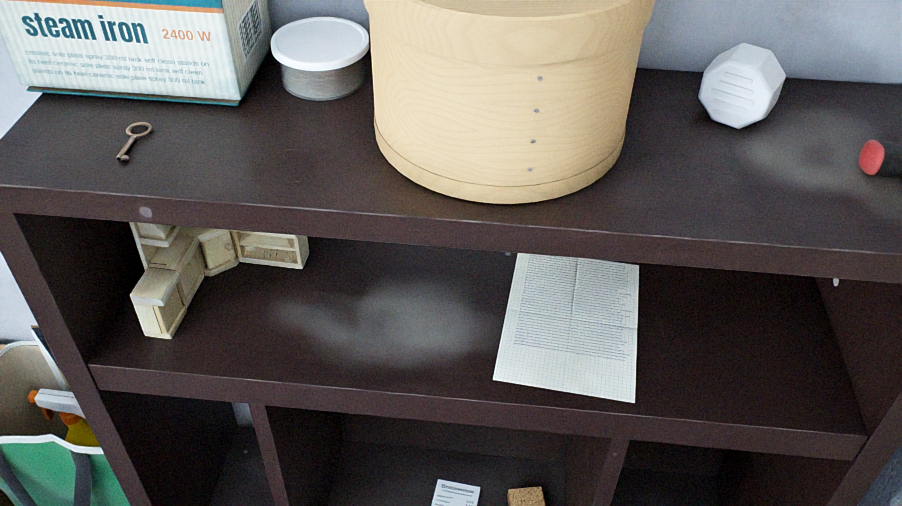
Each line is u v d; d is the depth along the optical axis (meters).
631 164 0.792
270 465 1.070
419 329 0.999
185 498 1.299
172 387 0.964
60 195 0.756
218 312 1.016
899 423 0.863
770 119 0.855
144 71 0.839
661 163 0.794
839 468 0.957
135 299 0.938
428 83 0.678
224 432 1.465
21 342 1.329
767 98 0.800
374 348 0.975
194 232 1.021
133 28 0.805
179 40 0.809
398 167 0.772
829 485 0.981
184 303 1.009
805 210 0.742
